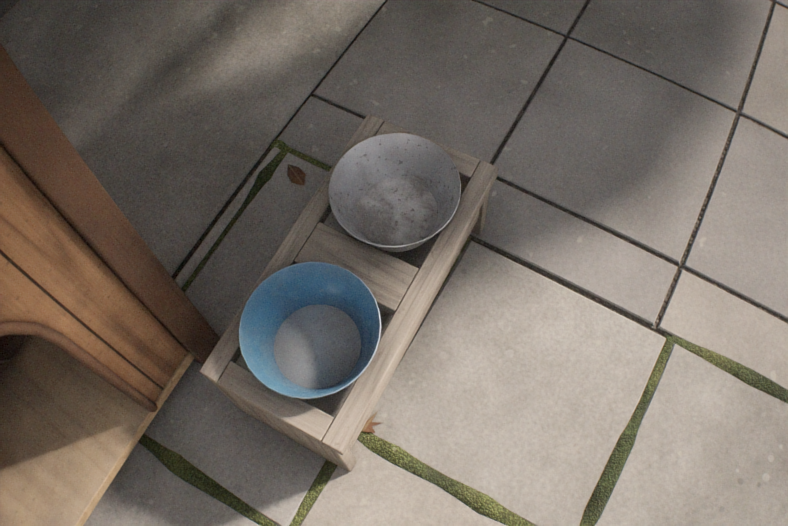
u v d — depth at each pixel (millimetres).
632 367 851
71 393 816
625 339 867
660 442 808
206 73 1097
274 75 1085
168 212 988
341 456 728
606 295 894
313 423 695
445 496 801
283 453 833
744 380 831
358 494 808
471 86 1052
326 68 1088
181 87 1088
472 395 850
